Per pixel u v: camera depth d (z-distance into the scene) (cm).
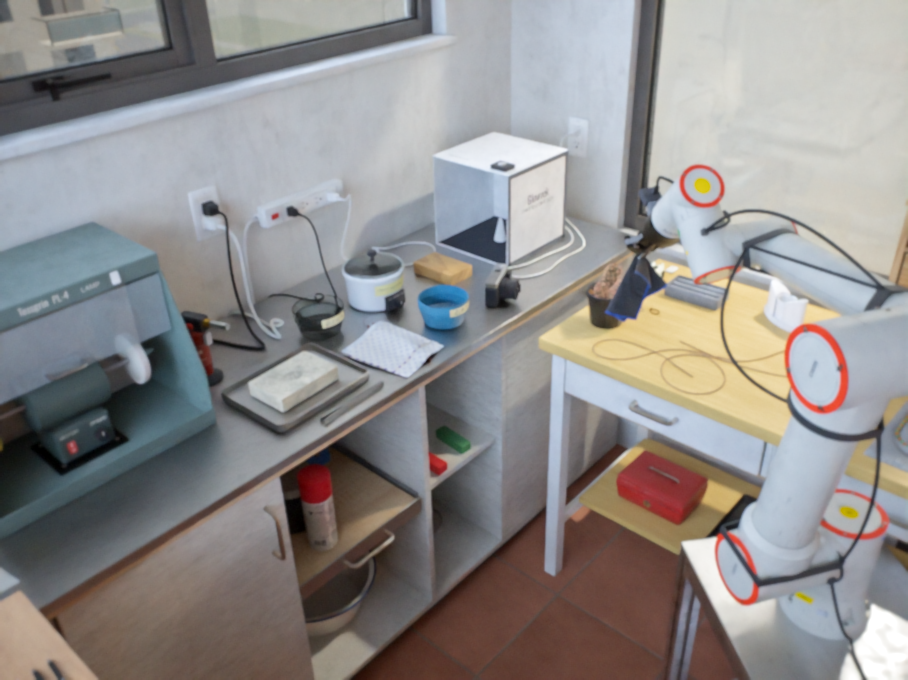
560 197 220.2
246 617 156.5
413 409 181.7
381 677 201.7
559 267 212.4
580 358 184.2
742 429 162.6
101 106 163.2
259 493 148.3
